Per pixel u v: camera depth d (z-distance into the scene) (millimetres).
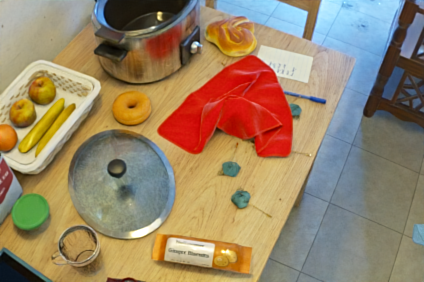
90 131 1091
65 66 1205
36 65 1118
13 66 1118
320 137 1102
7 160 959
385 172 1967
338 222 1834
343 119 2111
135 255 933
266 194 1016
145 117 1094
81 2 1267
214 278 914
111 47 1060
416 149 2040
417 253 1770
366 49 2379
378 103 2013
